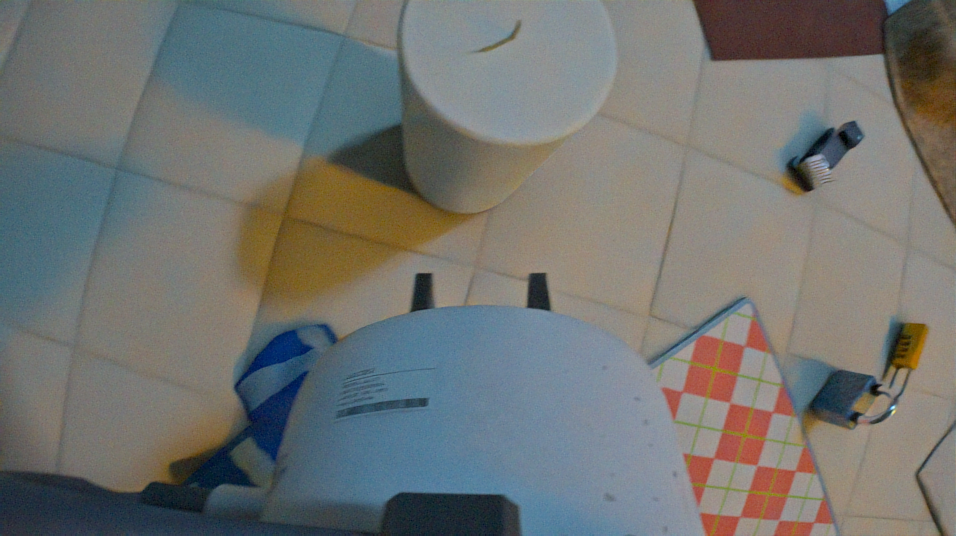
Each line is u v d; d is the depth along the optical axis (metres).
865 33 0.353
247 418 0.284
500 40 0.153
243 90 0.287
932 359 0.359
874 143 0.352
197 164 0.283
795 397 0.335
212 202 0.284
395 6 0.301
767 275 0.332
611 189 0.317
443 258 0.302
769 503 0.326
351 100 0.296
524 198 0.309
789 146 0.338
